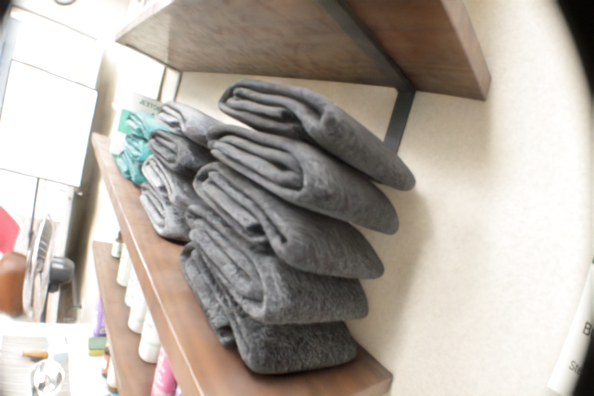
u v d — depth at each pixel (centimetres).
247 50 49.4
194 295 31.4
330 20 28.6
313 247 22.4
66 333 106.9
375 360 34.5
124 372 61.6
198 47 60.4
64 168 143.2
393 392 32.9
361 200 24.3
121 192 52.4
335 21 27.3
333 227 27.5
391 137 37.0
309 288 24.8
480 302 27.6
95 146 84.9
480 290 27.7
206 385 20.8
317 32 32.4
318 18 29.3
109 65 261.5
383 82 37.7
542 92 25.1
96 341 107.0
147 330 66.4
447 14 19.9
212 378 21.7
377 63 32.0
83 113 142.4
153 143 47.3
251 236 24.3
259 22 36.3
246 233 24.9
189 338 24.7
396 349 33.5
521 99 26.6
